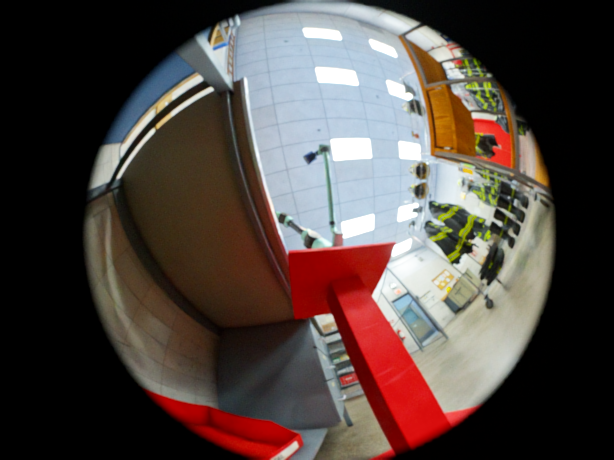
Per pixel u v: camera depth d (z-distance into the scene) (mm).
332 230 540
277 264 435
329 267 349
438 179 4107
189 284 403
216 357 438
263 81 1571
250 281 477
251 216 330
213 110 178
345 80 1932
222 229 355
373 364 161
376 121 2730
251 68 1192
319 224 3889
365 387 146
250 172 307
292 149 2745
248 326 640
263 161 2703
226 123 195
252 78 1419
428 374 459
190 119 159
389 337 212
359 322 256
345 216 3978
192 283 406
